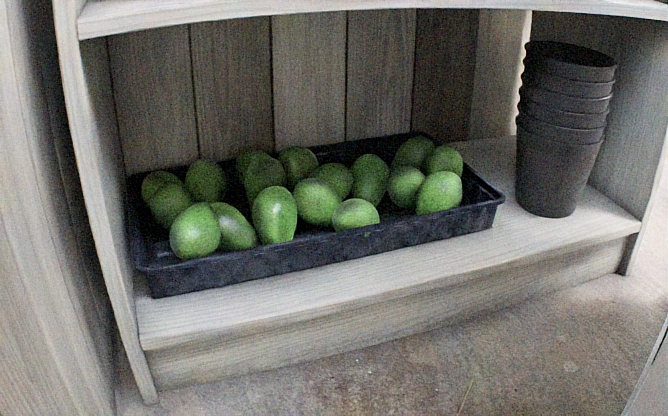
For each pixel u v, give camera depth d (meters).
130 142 0.935
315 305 0.701
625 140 0.888
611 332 0.812
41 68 0.546
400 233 0.789
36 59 0.520
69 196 0.655
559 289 0.906
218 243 0.707
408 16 1.001
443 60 1.072
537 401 0.700
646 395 0.284
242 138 1.009
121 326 0.614
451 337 0.819
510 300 0.868
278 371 0.757
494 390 0.722
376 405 0.705
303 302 0.705
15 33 0.425
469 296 0.825
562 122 0.786
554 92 0.773
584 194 0.963
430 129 1.141
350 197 0.933
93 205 0.532
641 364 0.744
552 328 0.829
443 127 1.150
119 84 0.878
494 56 1.108
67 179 0.657
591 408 0.680
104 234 0.552
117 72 0.867
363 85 1.041
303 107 1.021
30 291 0.388
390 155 1.030
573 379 0.731
